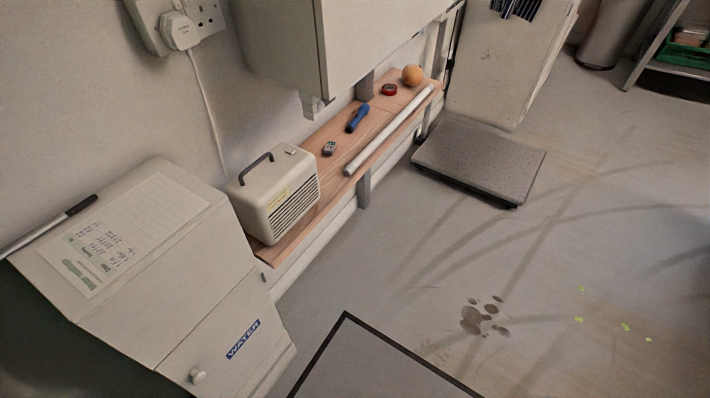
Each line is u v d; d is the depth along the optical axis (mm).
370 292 1400
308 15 588
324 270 1468
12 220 530
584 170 1882
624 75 2558
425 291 1402
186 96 683
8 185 508
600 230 1610
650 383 1183
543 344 1264
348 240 1572
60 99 516
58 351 685
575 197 1749
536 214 1675
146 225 561
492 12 1747
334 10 594
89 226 560
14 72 464
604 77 2542
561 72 2597
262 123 896
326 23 590
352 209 1651
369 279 1439
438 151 1856
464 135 1949
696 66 2201
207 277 656
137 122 624
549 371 1204
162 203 592
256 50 721
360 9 657
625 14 2324
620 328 1305
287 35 645
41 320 631
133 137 629
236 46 733
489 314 1338
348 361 1219
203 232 597
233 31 712
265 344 1003
